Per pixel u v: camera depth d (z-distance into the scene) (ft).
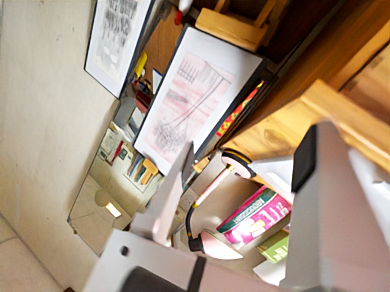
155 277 0.204
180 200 2.145
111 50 1.973
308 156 0.221
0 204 4.528
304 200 0.215
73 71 2.377
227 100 1.299
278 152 1.014
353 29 0.740
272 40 1.304
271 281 1.665
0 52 2.937
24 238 4.438
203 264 0.192
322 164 0.198
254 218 1.624
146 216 0.298
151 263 0.237
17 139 3.399
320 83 0.607
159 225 0.285
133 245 0.274
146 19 1.665
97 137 2.500
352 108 0.590
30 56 2.656
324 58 0.825
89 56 2.156
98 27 1.951
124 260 0.269
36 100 2.860
